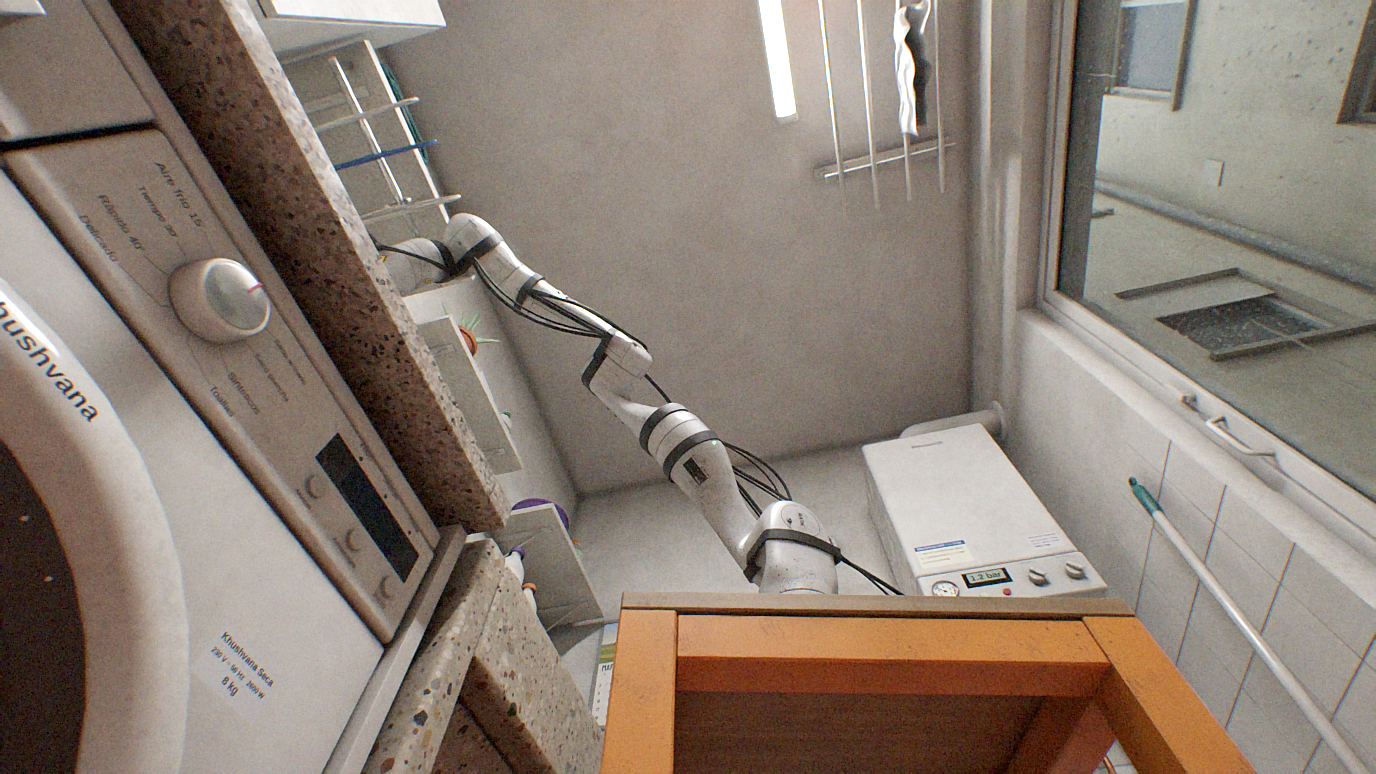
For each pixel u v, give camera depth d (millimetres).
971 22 1734
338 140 1307
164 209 358
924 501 1749
